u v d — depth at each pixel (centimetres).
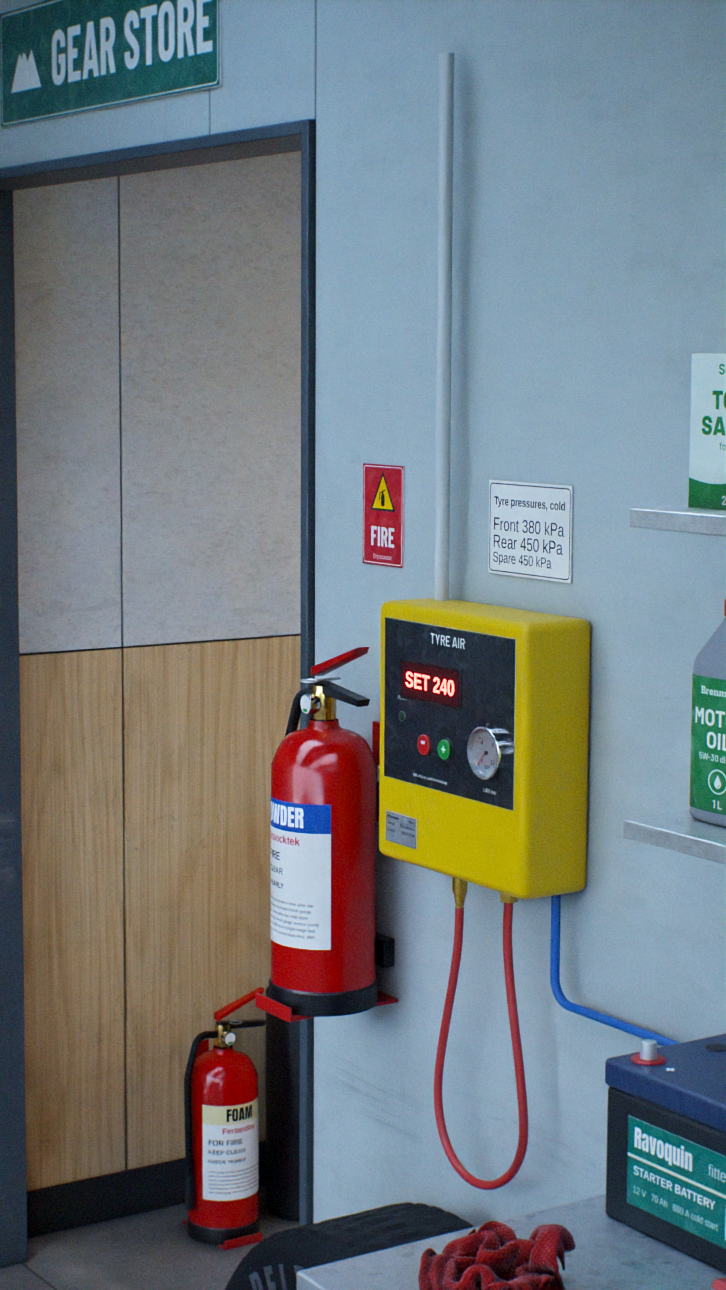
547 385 284.4
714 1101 230.5
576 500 281.1
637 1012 277.6
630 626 274.1
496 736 278.8
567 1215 246.7
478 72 292.1
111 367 466.7
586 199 275.9
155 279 470.1
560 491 283.2
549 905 290.8
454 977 299.9
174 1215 489.6
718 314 257.9
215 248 477.0
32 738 465.7
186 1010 492.7
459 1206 311.8
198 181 473.2
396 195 309.0
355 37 314.8
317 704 312.0
